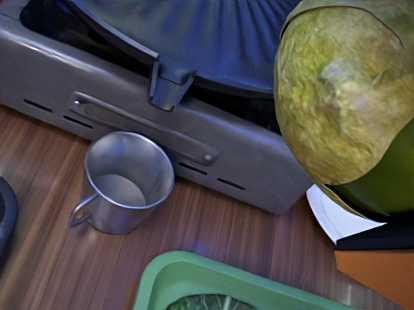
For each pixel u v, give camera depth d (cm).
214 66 34.0
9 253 33.2
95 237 36.7
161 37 33.2
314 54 7.8
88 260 35.4
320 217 44.6
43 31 34.6
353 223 47.9
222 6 36.0
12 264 32.8
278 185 40.2
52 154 39.5
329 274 43.4
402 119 7.0
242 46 35.4
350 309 39.4
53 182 38.0
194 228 40.8
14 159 37.8
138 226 38.2
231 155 38.5
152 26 33.3
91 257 35.6
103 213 34.8
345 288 43.2
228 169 39.8
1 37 33.5
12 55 34.4
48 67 34.8
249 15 36.6
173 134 37.6
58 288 33.2
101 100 36.4
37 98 37.3
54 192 37.5
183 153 39.0
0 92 37.5
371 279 7.8
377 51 7.3
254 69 35.3
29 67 35.0
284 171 38.9
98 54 35.4
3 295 31.2
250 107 37.9
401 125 7.1
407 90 6.9
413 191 8.0
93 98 36.3
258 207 44.8
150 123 37.2
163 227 39.6
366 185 8.4
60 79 35.5
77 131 39.4
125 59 36.2
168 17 33.8
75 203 37.7
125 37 30.4
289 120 8.4
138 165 39.2
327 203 48.1
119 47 31.5
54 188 37.7
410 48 7.0
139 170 39.4
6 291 31.5
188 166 42.6
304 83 7.9
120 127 38.0
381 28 7.3
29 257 33.6
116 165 39.4
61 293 33.0
